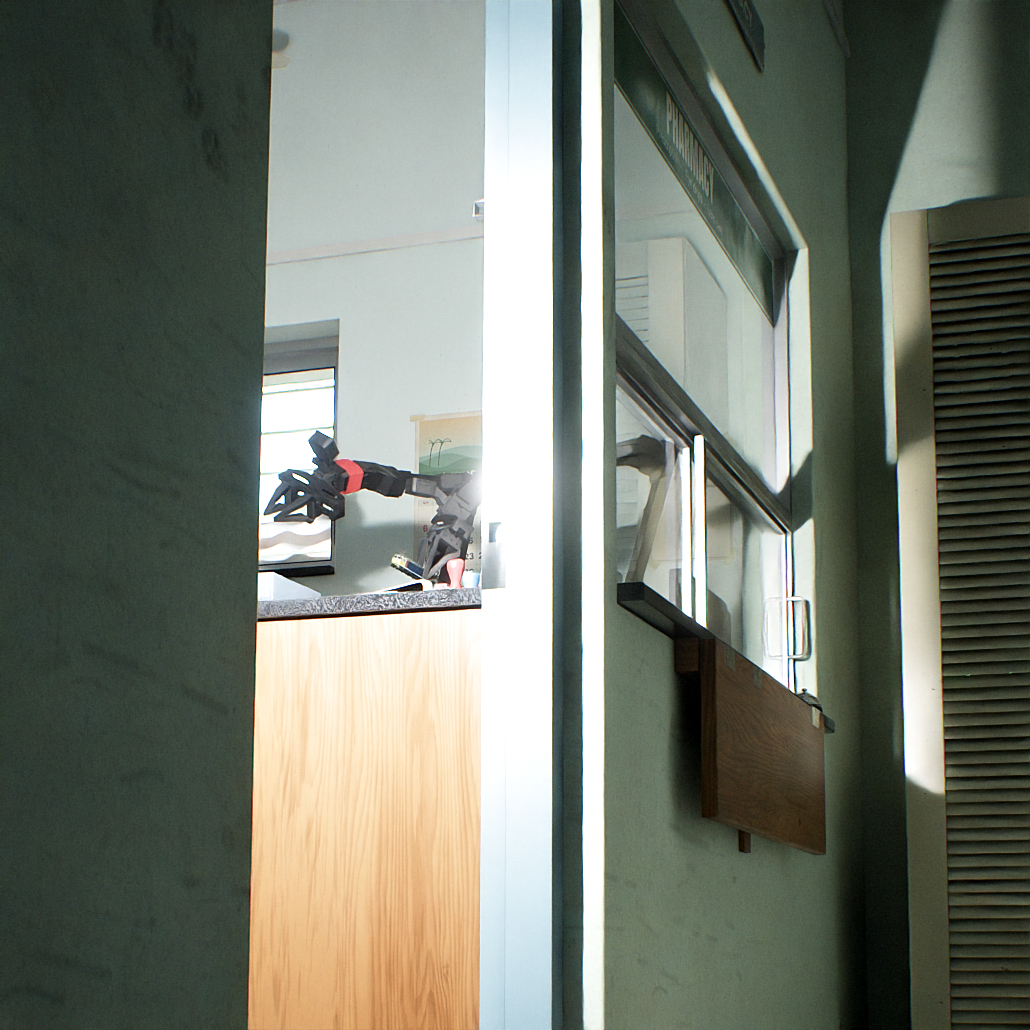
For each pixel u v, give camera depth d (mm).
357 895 2673
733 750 2959
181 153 1507
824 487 4225
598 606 2560
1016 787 3988
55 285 1327
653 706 2778
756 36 3667
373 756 2694
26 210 1296
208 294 1540
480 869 2525
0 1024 1227
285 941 2700
